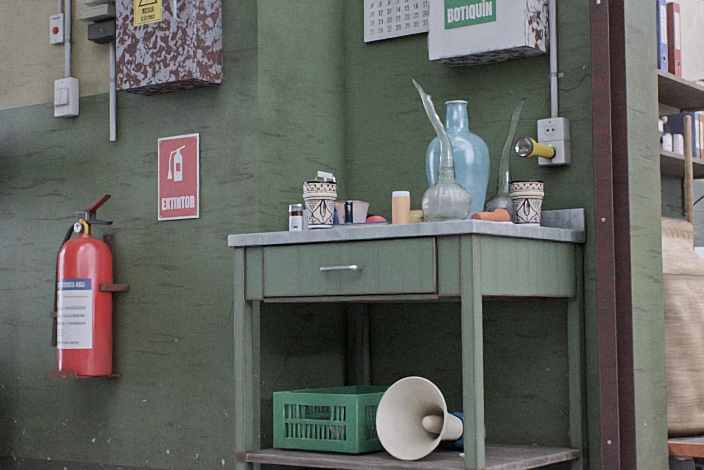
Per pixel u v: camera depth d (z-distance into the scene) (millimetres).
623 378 3193
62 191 3901
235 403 3227
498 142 3448
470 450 2809
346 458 3058
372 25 3695
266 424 3404
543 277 3100
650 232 3308
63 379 3857
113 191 3765
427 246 2899
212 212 3523
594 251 3263
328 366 3637
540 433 3330
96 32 3753
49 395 3891
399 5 3641
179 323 3578
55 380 3878
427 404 3100
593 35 3179
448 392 3505
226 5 3528
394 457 3073
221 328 3483
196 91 3582
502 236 2946
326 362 3631
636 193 3248
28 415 3944
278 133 3506
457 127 3190
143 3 3552
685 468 3406
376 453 3163
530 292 3043
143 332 3662
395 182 3645
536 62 3390
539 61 3384
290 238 3130
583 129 3298
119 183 3751
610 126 3140
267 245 3219
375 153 3692
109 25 3721
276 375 3448
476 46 3338
